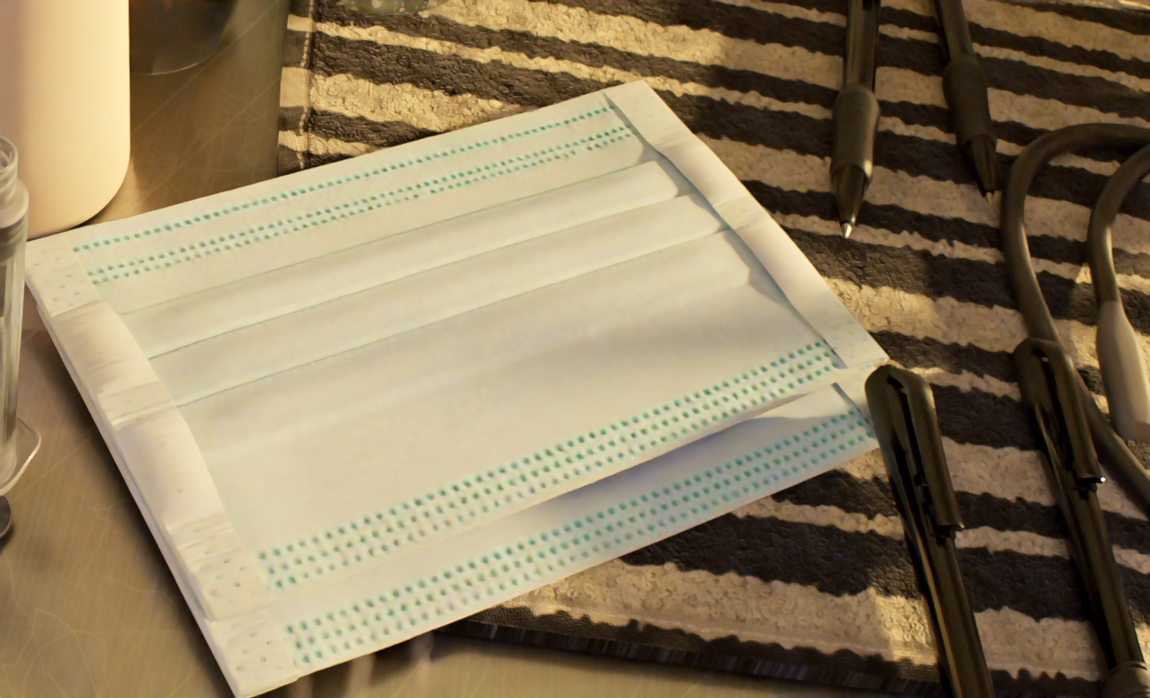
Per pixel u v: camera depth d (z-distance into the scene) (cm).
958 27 46.5
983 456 36.9
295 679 31.9
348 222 39.5
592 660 33.2
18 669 32.2
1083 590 33.7
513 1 47.1
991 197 41.8
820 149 43.9
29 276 37.5
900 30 48.1
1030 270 40.3
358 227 39.5
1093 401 37.3
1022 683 32.7
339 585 33.3
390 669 32.8
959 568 33.0
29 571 33.8
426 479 34.6
